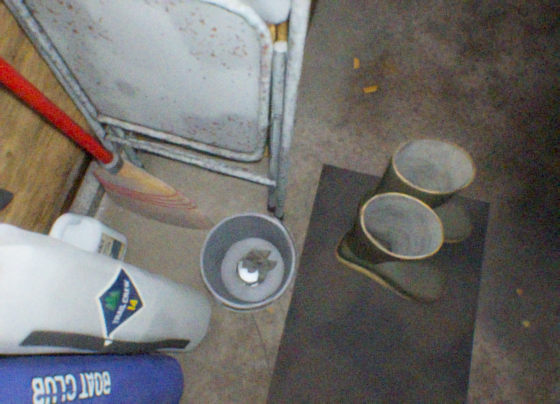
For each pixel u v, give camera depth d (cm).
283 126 72.5
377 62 128.3
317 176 118.7
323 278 110.8
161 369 90.5
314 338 106.9
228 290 110.0
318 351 105.9
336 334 107.0
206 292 110.3
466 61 128.2
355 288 110.1
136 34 61.0
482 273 111.5
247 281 107.2
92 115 84.9
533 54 128.6
